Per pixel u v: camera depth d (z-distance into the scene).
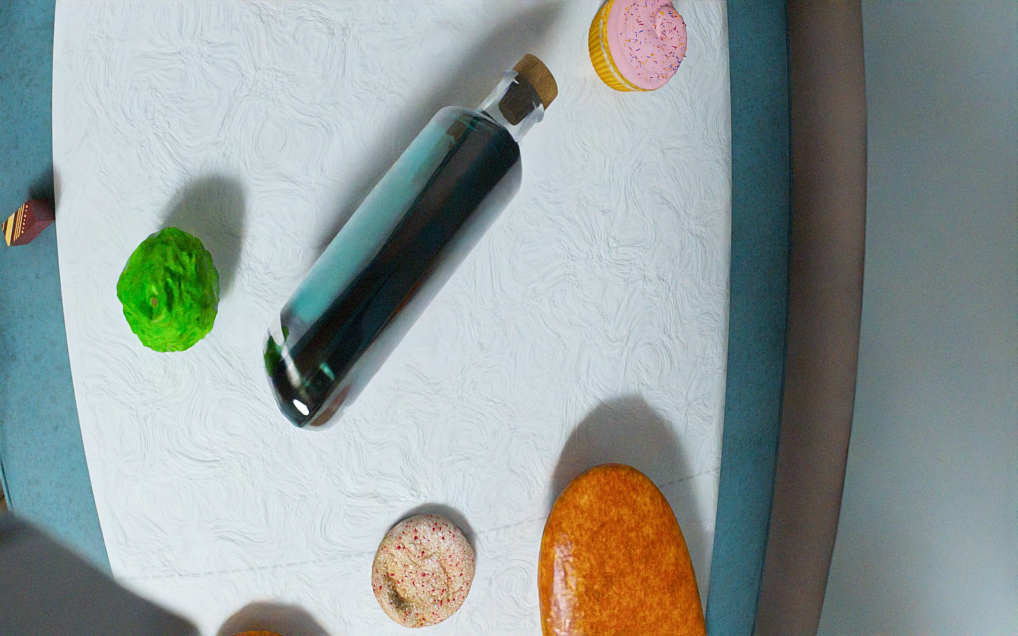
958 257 0.301
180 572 0.301
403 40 0.311
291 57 0.290
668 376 0.405
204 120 0.278
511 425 0.366
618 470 0.348
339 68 0.301
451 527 0.350
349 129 0.307
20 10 0.225
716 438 0.430
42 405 0.260
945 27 0.288
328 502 0.330
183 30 0.266
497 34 0.329
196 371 0.293
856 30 0.377
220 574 0.311
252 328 0.302
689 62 0.378
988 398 0.280
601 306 0.377
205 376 0.296
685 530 0.433
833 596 0.419
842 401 0.427
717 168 0.397
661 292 0.393
